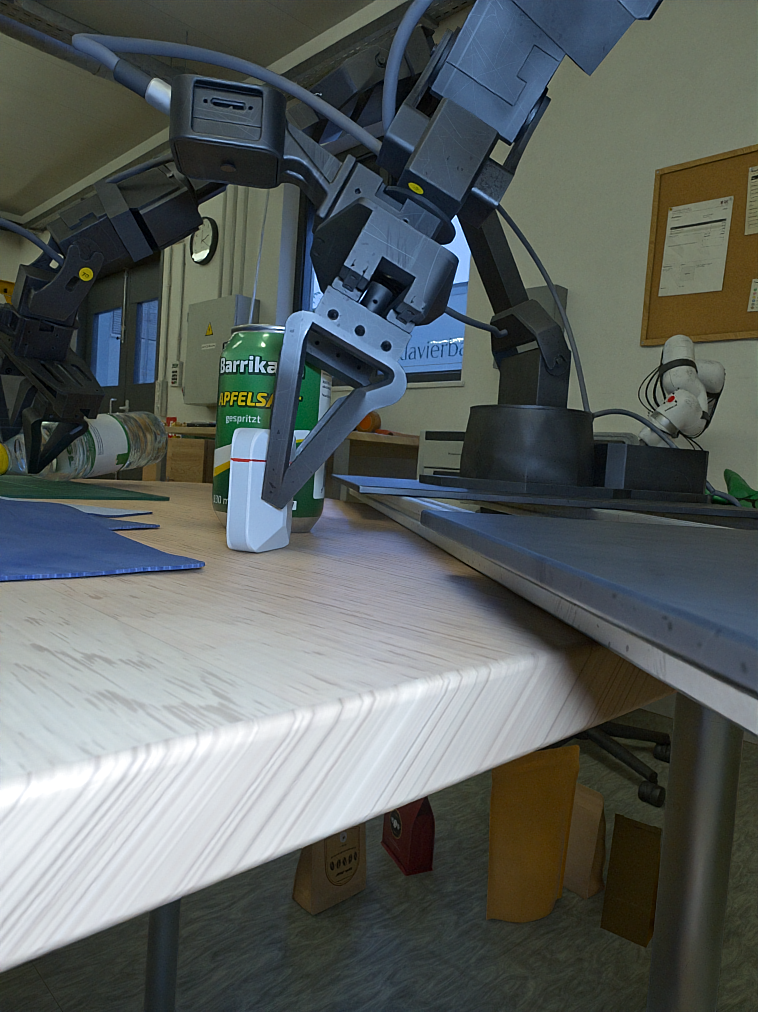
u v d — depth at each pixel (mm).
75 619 170
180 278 4779
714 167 2294
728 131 2275
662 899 444
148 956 925
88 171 5882
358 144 3704
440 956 1139
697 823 426
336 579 255
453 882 1347
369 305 283
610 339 2561
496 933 1206
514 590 246
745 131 2239
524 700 164
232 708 118
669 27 2417
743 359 2236
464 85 314
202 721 111
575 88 2673
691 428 1795
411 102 296
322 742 121
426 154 290
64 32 3449
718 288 2277
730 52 2273
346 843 1267
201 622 176
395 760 135
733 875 1439
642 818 1657
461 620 200
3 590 197
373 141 351
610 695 194
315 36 3791
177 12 3667
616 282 2546
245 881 1304
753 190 2207
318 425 351
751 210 2210
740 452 2240
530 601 231
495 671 156
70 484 687
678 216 2375
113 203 578
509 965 1130
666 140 2420
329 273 350
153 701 119
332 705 124
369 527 476
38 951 91
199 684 129
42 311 588
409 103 294
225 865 109
